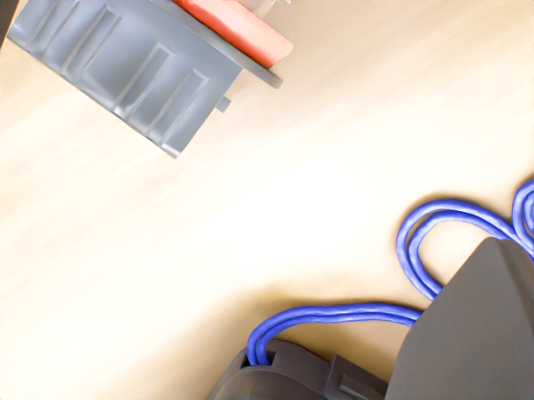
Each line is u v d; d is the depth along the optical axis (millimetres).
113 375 191
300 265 172
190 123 124
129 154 169
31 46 123
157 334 185
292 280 174
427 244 165
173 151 125
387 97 155
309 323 177
